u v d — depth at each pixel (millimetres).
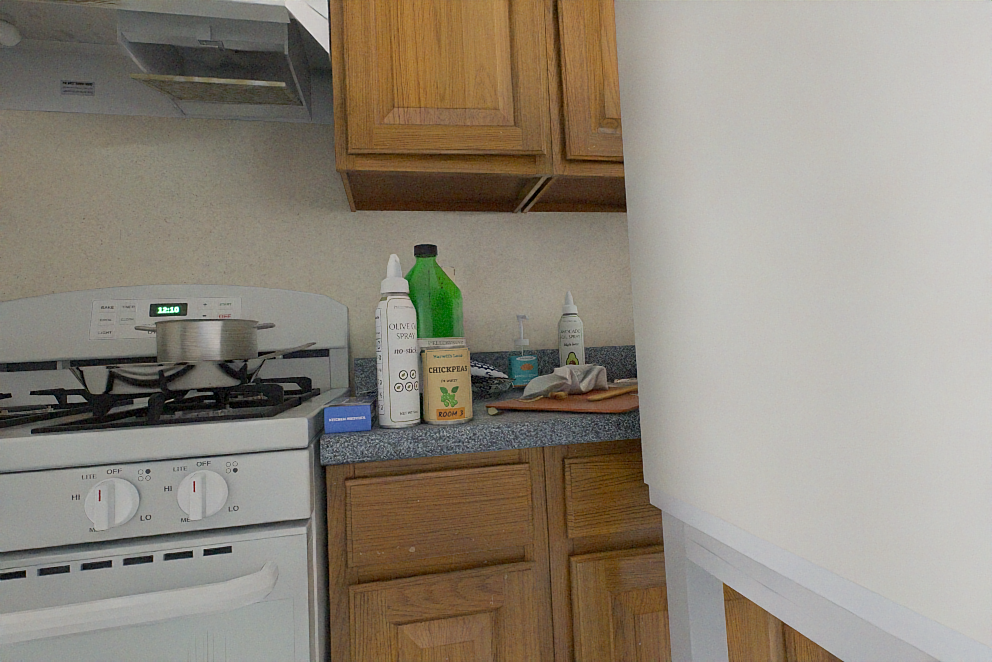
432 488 703
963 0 286
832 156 369
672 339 576
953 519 300
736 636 779
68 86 1189
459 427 694
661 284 595
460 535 706
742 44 453
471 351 1341
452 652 695
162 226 1215
